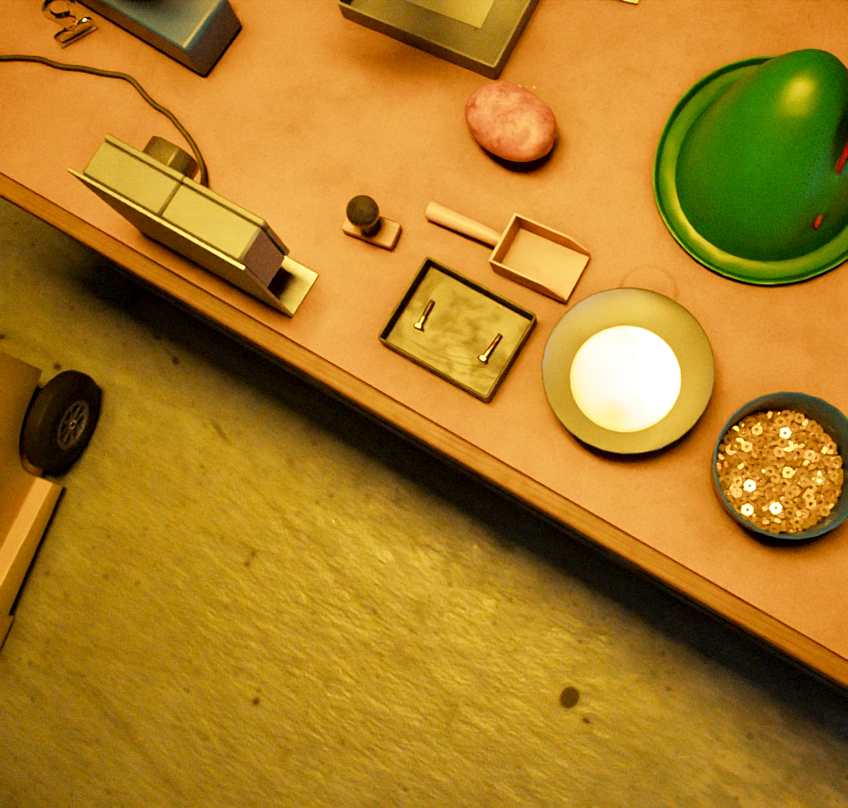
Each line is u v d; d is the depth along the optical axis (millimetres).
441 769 1921
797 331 1042
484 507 1996
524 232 1087
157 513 2064
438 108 1125
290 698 1973
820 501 1004
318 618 1994
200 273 1122
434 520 2002
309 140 1135
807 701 1873
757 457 1006
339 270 1106
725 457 1011
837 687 1722
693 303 1058
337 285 1103
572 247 1067
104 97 1172
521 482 1046
